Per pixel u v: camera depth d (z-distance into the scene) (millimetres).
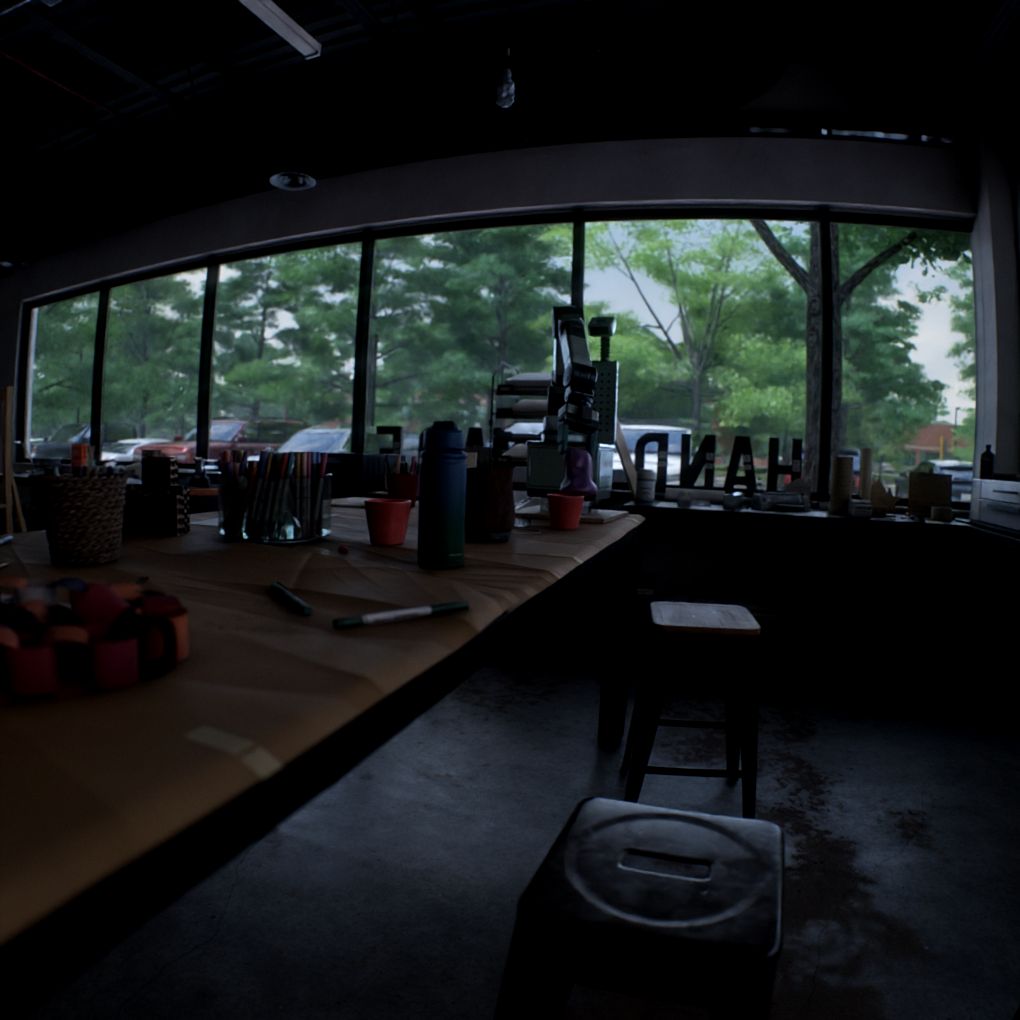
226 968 1098
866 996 1050
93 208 4232
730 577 3974
